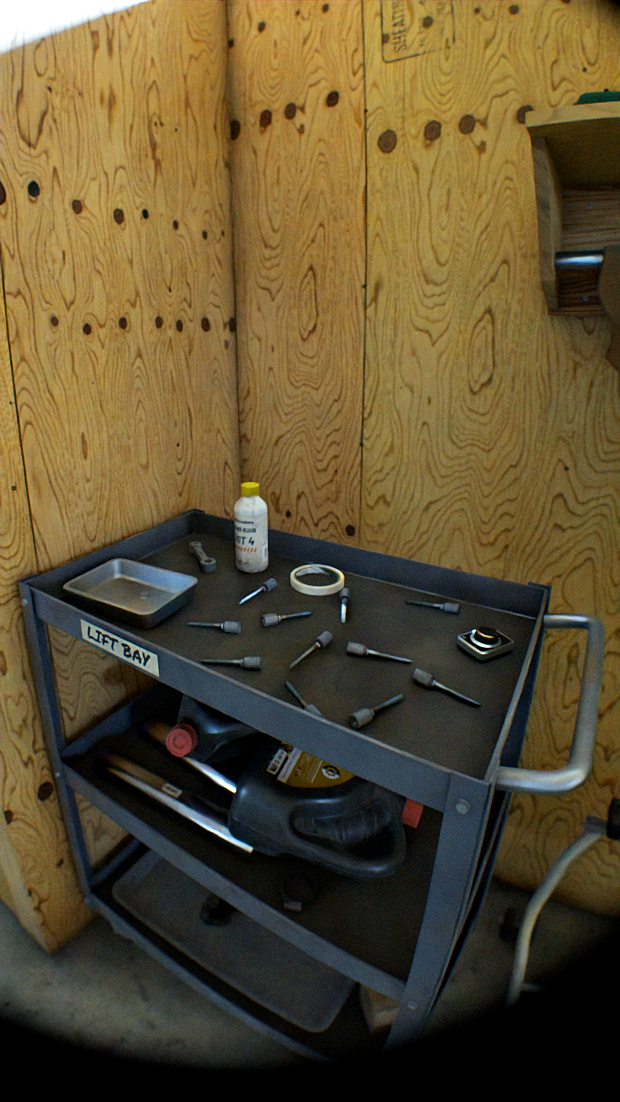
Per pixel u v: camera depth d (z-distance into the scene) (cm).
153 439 108.9
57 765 91.6
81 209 87.7
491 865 91.0
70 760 96.2
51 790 96.9
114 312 96.7
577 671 95.9
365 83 96.6
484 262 91.4
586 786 98.3
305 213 109.9
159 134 99.4
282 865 76.2
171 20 96.9
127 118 92.5
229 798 89.4
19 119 75.8
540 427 91.8
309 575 95.6
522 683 60.8
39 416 86.6
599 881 99.1
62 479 91.9
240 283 123.6
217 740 82.3
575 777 42.4
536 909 95.1
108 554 98.5
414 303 100.7
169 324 108.7
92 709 103.8
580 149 61.0
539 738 102.9
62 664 96.4
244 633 77.4
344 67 97.4
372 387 109.6
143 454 107.1
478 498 101.3
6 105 73.6
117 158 92.2
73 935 104.7
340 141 101.8
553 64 76.5
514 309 90.2
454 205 92.1
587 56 73.0
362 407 112.0
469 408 98.8
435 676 65.7
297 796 72.1
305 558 101.6
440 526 107.2
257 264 119.7
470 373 97.3
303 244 111.8
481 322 94.1
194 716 85.8
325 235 108.4
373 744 48.6
